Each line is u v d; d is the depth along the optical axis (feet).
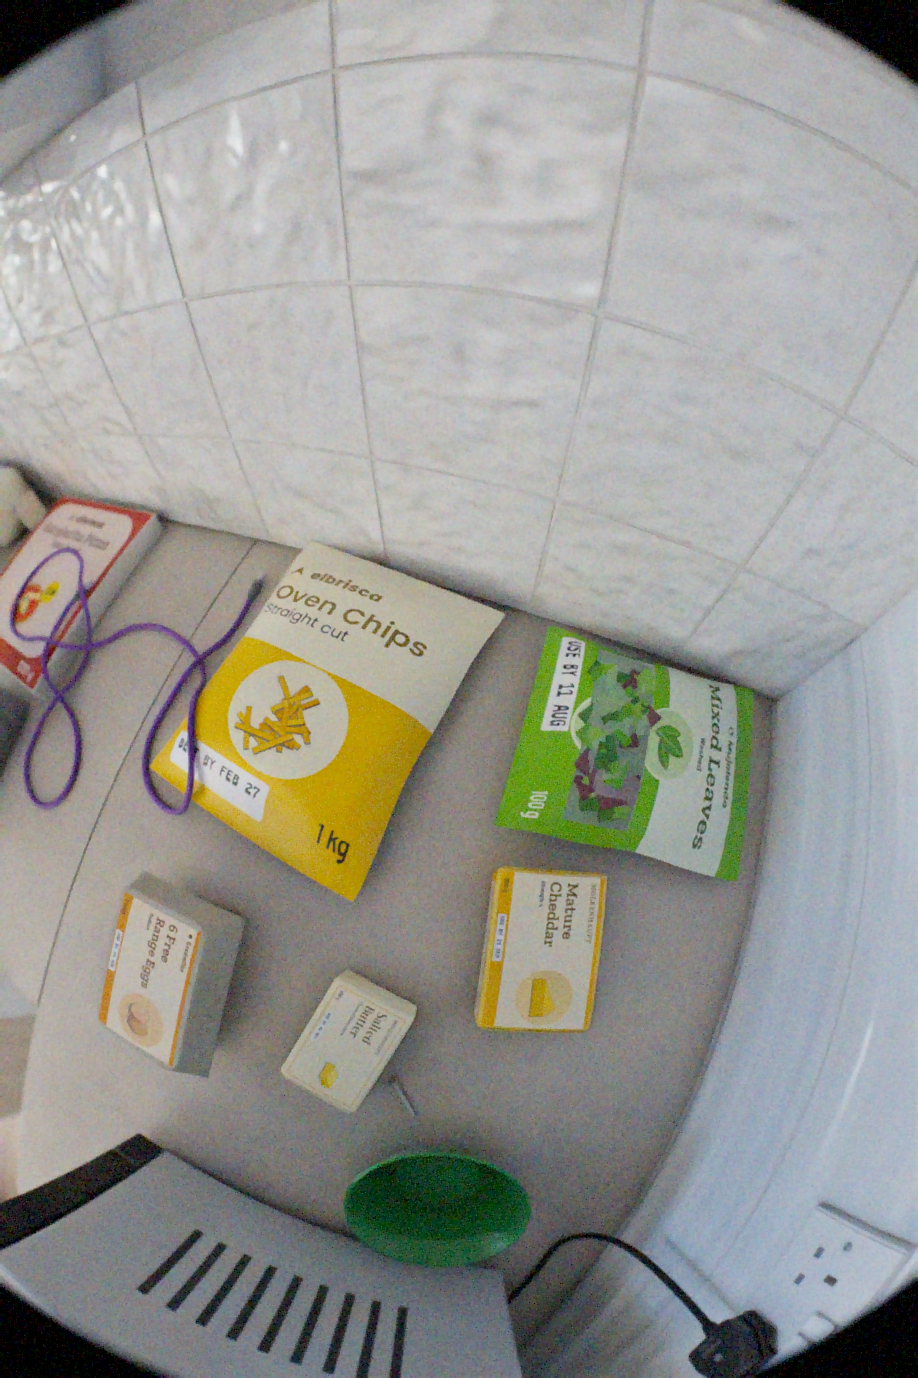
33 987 0.874
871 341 0.410
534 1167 0.769
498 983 0.940
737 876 1.080
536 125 0.331
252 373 0.954
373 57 0.225
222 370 0.957
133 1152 0.579
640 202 0.409
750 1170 0.466
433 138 0.383
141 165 0.380
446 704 1.277
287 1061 0.815
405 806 1.242
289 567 1.594
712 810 1.102
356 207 0.529
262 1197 0.666
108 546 1.535
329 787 1.096
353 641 1.247
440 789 1.264
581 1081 0.898
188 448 1.274
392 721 1.172
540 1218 0.670
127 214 0.500
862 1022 0.490
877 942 0.570
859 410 0.531
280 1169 0.730
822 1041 0.562
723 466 0.797
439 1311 0.338
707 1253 0.333
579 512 1.072
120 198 0.452
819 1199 0.252
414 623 1.299
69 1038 0.820
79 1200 0.287
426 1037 0.964
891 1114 0.274
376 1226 0.576
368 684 1.194
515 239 0.542
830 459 0.650
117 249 0.592
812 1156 0.358
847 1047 0.486
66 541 1.566
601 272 0.552
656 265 0.502
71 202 0.416
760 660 1.254
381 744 1.150
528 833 1.214
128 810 1.191
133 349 0.910
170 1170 0.591
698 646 1.324
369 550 1.497
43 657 1.273
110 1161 0.488
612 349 0.680
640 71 0.186
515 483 1.064
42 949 0.945
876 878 0.658
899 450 0.540
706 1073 0.864
